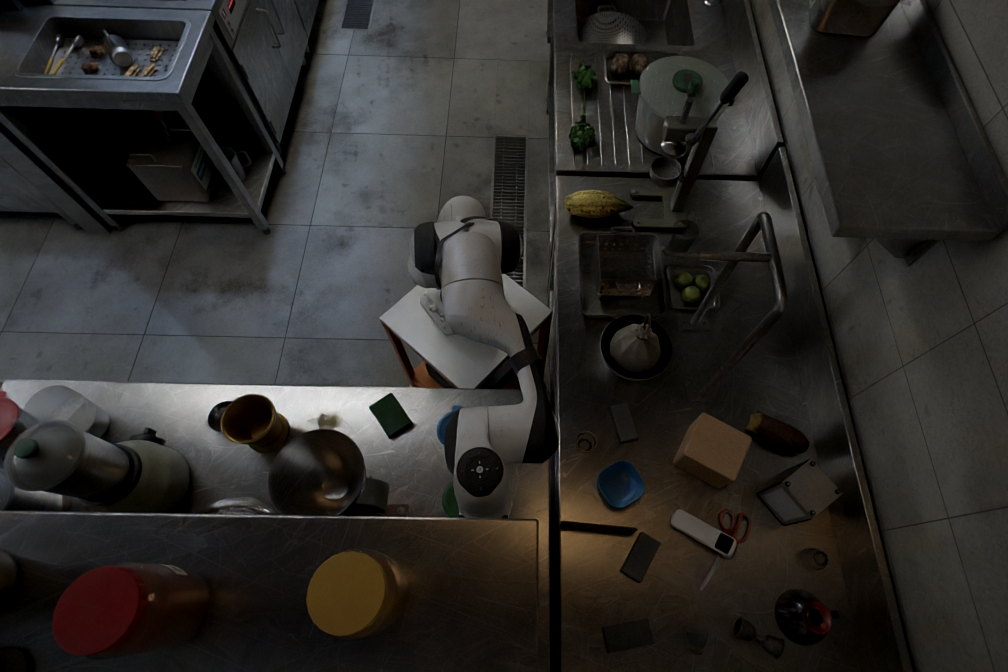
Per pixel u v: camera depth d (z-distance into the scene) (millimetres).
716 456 1318
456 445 891
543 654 1226
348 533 789
